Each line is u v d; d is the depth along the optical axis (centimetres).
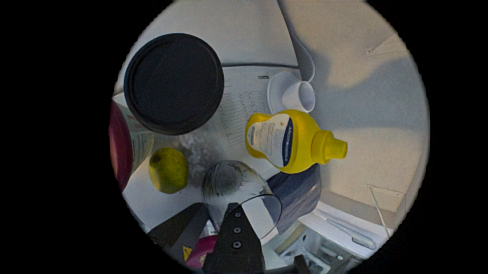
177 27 11.6
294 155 12.2
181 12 10.9
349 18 18.7
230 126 21.3
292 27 35.2
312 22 28.3
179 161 11.8
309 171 32.1
